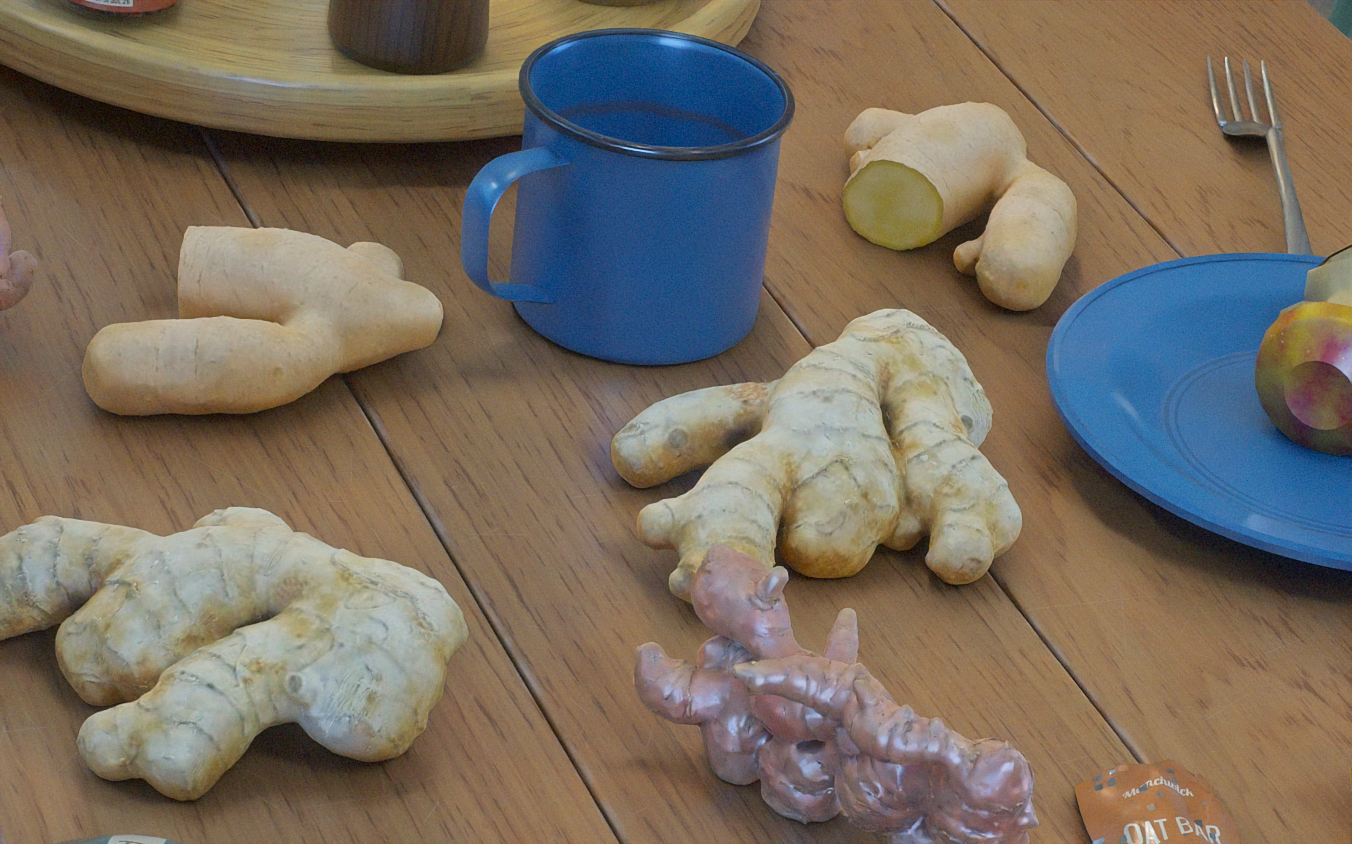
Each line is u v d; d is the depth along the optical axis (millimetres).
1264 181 1382
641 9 1375
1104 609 1126
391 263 1204
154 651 1005
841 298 1268
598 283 1194
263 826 988
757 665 983
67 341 1182
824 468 1111
